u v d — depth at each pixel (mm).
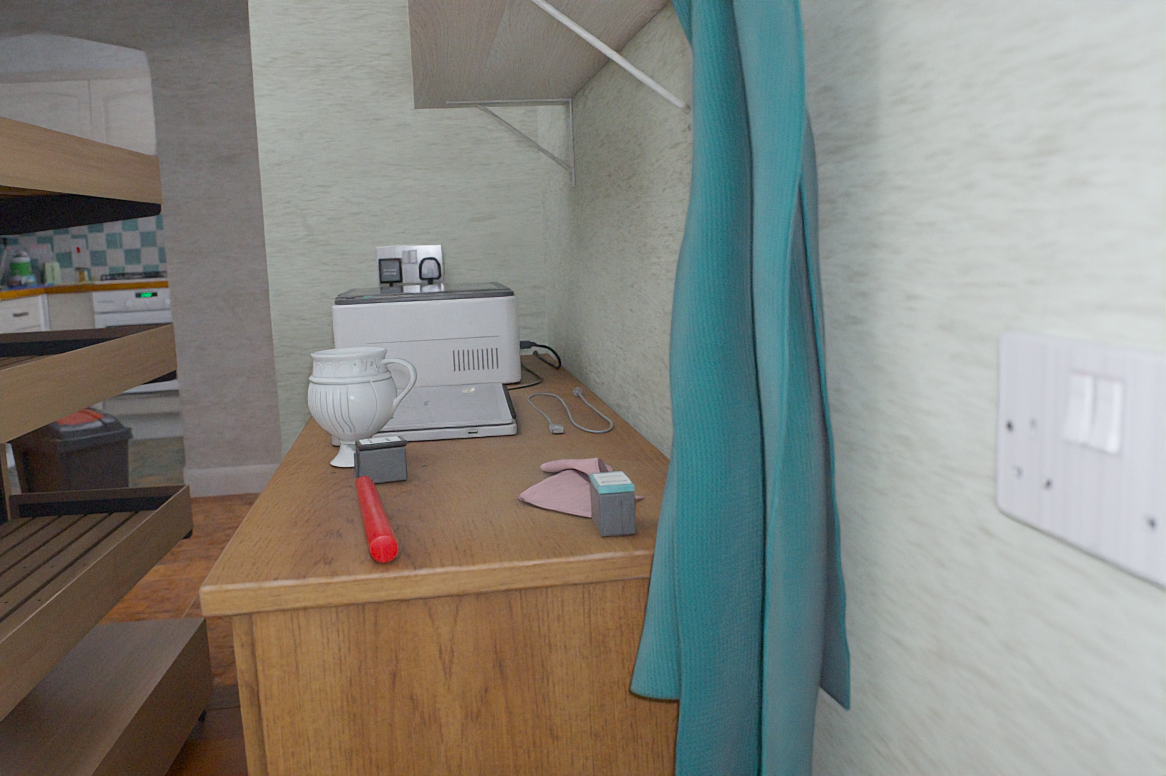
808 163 627
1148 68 359
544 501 915
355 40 2140
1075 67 401
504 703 787
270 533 861
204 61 4087
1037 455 430
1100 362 384
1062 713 436
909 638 582
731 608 709
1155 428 356
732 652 717
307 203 2169
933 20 510
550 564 765
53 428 3332
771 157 589
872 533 625
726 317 665
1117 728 399
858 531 646
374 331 1643
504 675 784
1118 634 396
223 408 4283
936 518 542
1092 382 389
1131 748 390
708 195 653
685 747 710
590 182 1580
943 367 525
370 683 768
